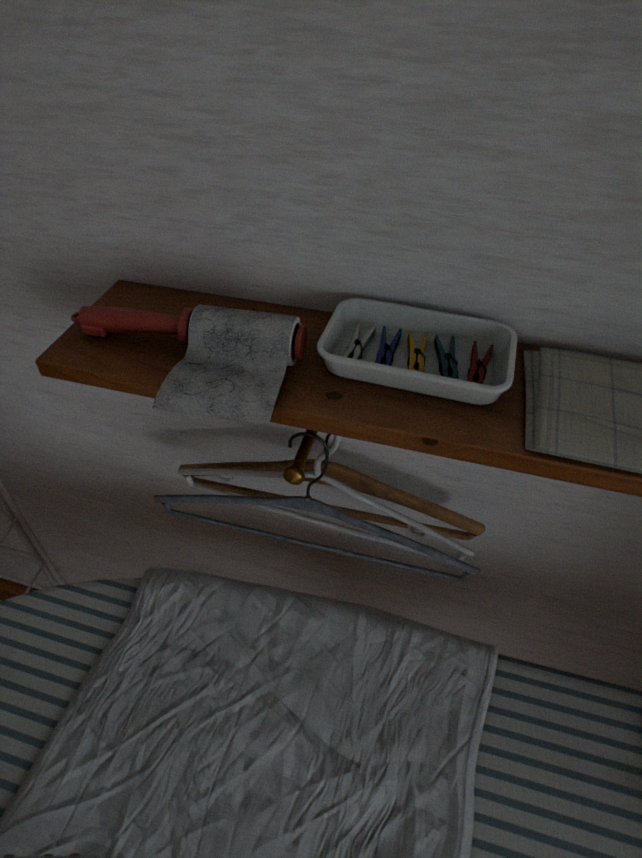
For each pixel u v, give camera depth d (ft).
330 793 1.838
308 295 2.002
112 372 1.768
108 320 1.821
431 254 1.766
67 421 2.974
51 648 2.197
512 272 1.731
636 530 2.343
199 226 1.931
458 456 1.573
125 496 3.342
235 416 1.596
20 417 3.078
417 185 1.631
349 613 2.280
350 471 2.282
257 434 2.606
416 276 1.833
